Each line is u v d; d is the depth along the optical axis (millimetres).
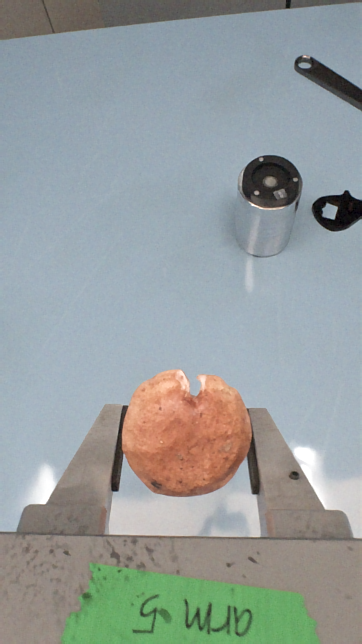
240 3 770
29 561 99
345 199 538
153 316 510
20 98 656
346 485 429
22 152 616
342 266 515
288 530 123
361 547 105
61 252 551
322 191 555
